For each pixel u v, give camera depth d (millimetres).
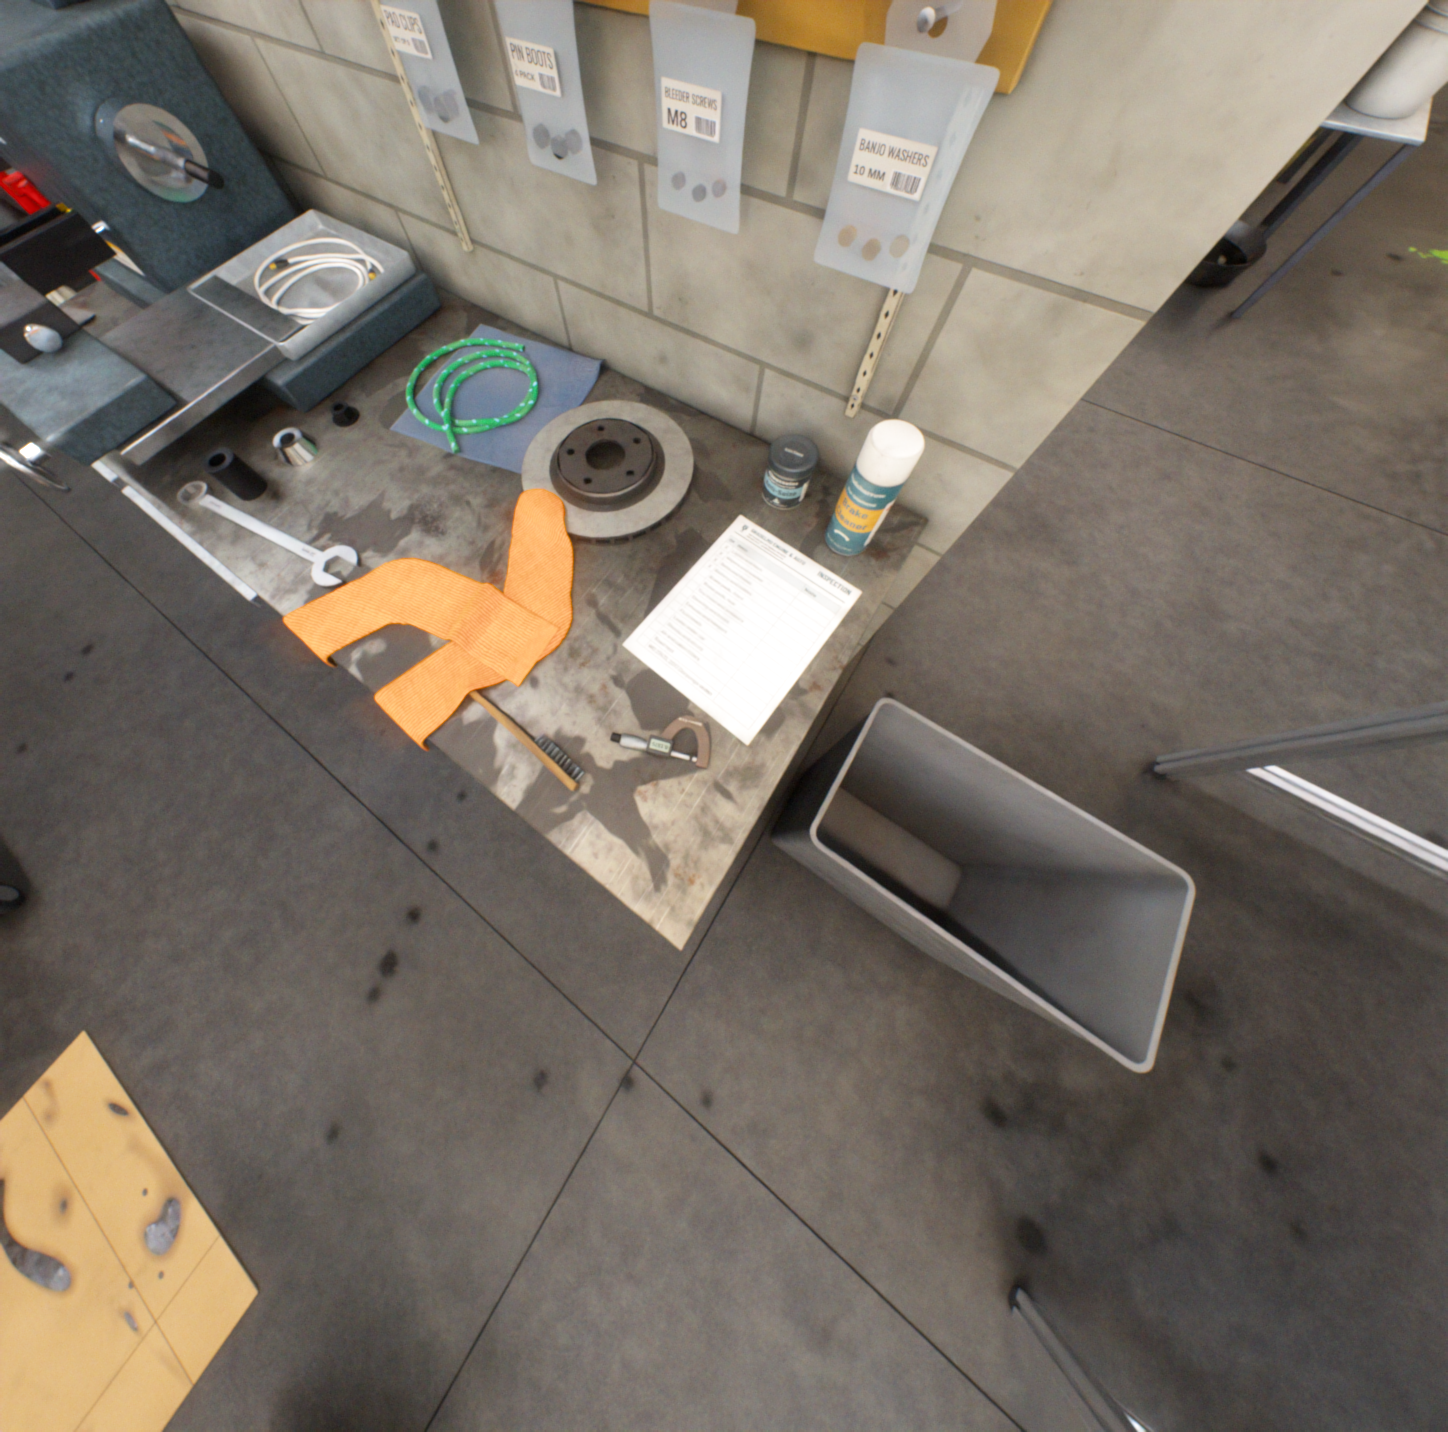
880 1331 1003
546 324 963
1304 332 2097
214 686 1660
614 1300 1038
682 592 735
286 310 927
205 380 833
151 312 919
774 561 749
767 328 687
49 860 1455
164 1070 1236
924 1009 1214
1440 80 1579
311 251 1024
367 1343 1029
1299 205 2232
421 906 1359
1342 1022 1167
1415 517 1709
